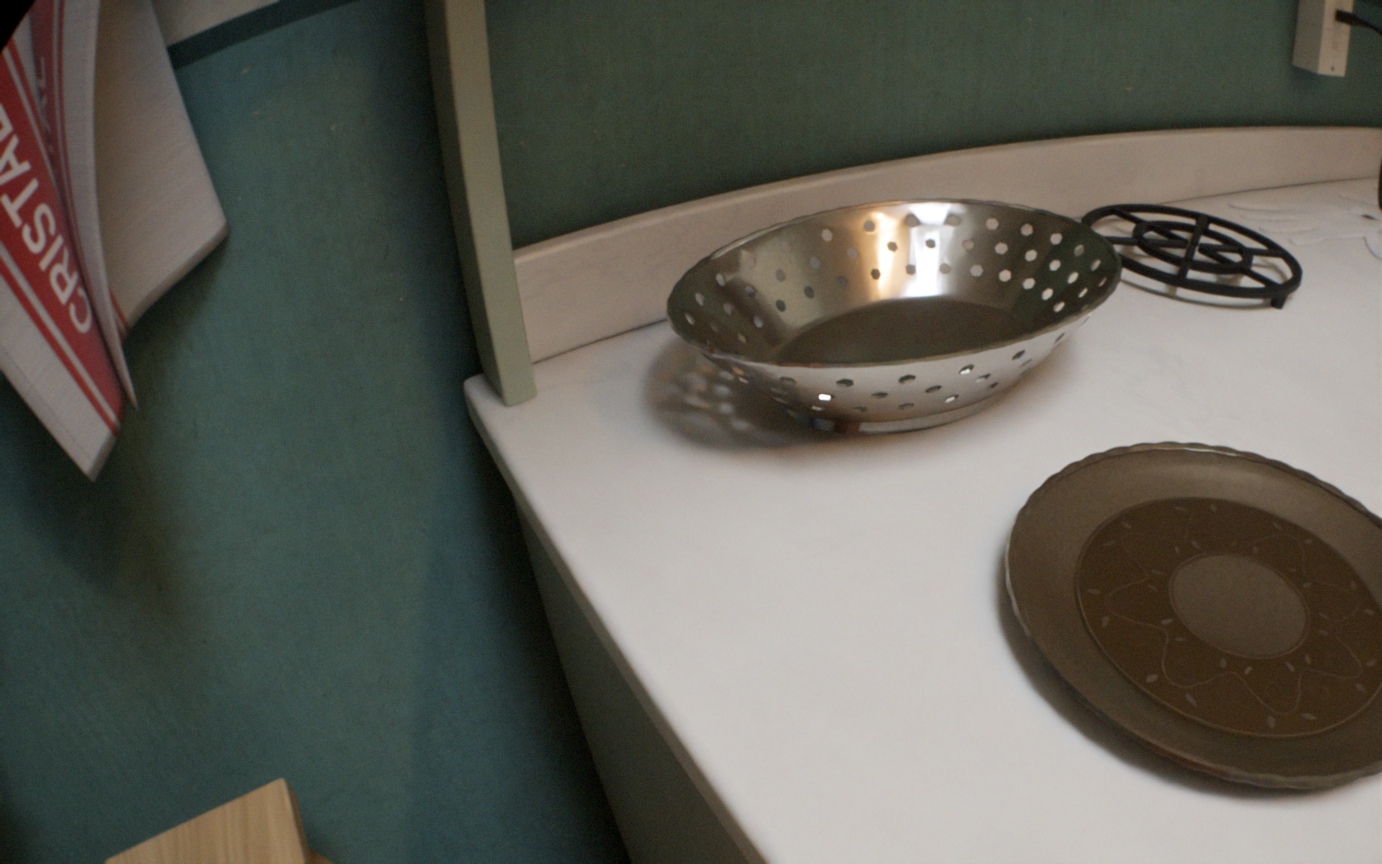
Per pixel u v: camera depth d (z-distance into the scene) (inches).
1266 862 10.44
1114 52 25.88
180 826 17.78
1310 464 17.25
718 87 19.79
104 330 10.74
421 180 16.90
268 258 15.57
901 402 16.22
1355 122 36.43
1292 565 14.59
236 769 21.51
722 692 12.75
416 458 20.70
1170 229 26.23
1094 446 17.47
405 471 20.69
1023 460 17.06
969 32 22.62
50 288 9.22
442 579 23.06
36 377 9.39
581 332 20.42
